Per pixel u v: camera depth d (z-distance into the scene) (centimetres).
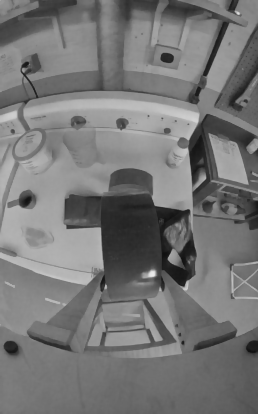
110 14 18.3
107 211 14.3
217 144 71.9
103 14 18.1
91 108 49.8
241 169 68.8
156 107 48.8
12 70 37.7
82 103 48.2
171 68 42.9
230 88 45.1
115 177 44.2
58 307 118.3
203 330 5.1
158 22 23.2
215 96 55.0
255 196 80.3
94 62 45.3
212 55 31.3
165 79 53.1
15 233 48.6
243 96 43.3
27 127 59.1
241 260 139.8
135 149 60.6
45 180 55.1
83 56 41.2
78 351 5.0
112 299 14.4
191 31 25.0
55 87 57.4
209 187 81.3
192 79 49.4
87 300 9.3
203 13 10.8
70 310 7.6
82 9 17.8
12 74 40.1
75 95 47.7
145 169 58.3
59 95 48.0
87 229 51.1
